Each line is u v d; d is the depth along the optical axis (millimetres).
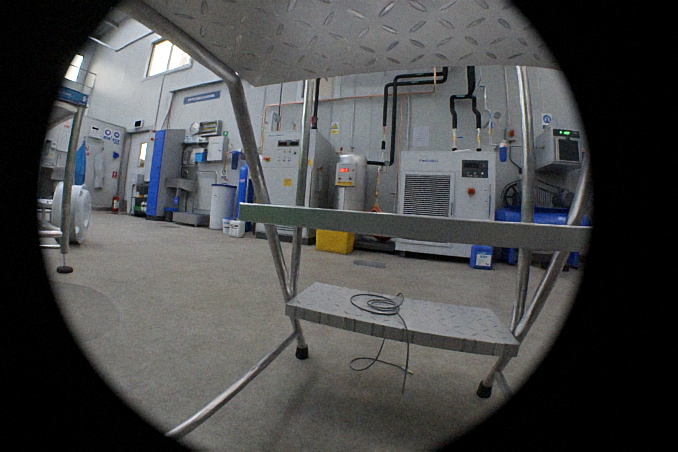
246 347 741
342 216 331
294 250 634
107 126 5497
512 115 2961
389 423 465
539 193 2701
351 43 279
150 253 1857
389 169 3513
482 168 2444
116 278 1186
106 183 5601
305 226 349
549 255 2657
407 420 472
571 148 2272
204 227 4207
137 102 5881
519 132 2921
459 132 3203
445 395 551
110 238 2245
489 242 265
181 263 1676
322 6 225
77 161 4836
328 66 333
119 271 1307
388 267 2124
